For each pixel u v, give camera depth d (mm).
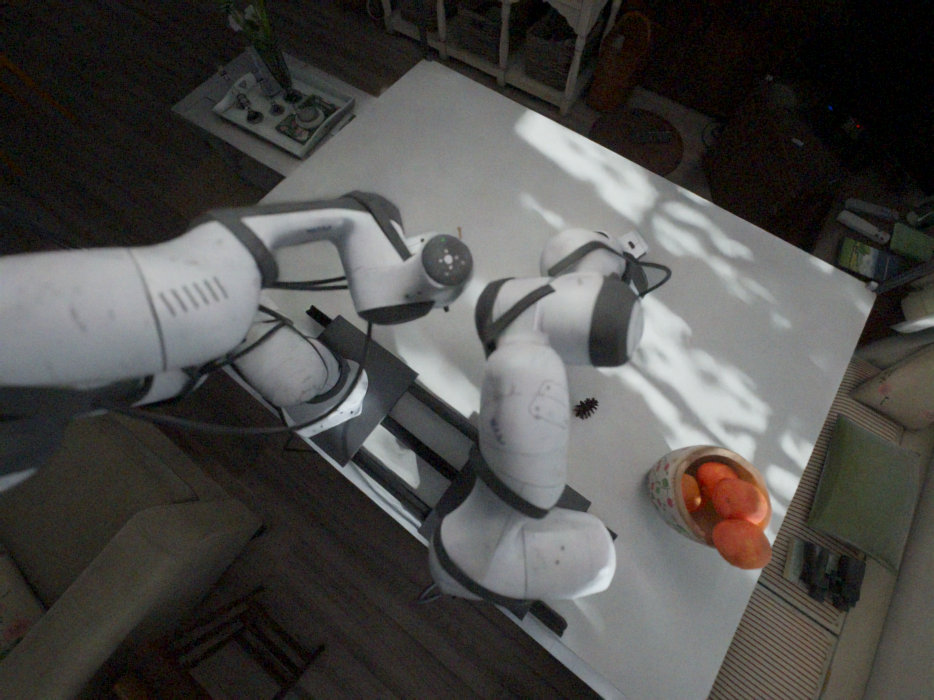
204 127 1593
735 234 1080
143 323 266
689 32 1996
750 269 1041
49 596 1050
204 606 1423
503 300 441
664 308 1002
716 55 2007
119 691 856
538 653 1365
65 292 238
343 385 785
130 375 285
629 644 750
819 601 949
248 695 1329
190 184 2103
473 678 1342
